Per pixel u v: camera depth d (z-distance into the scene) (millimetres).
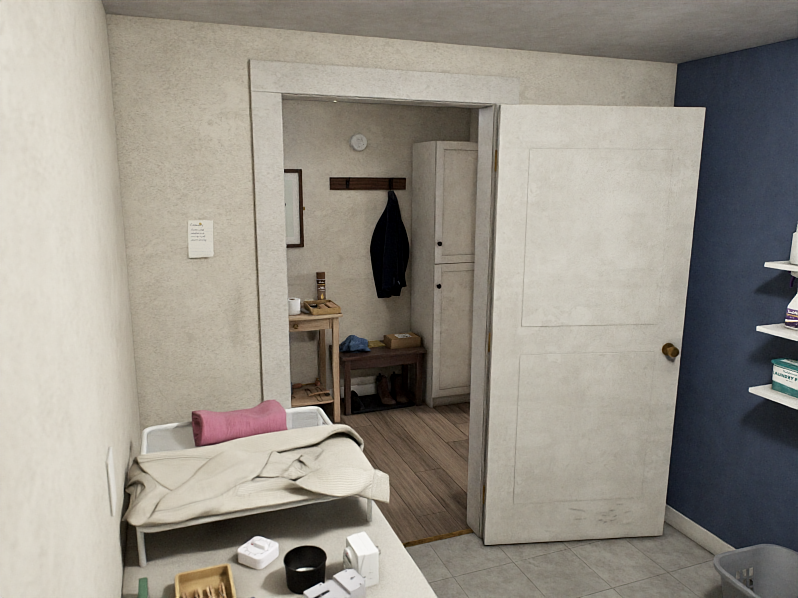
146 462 1517
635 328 2787
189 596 1230
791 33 2287
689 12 2002
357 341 4588
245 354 2435
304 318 4154
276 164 2321
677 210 2695
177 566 1334
